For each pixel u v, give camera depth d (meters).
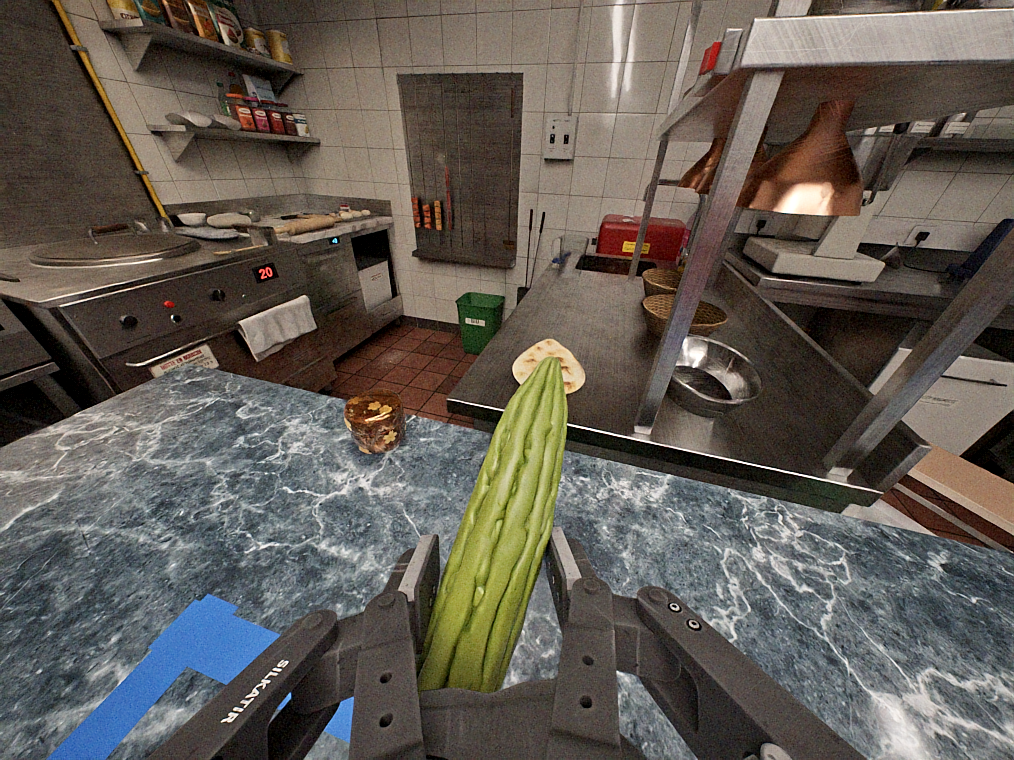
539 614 0.307
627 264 1.584
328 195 2.443
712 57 0.313
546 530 0.129
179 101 1.727
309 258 1.798
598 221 2.056
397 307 2.643
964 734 0.251
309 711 0.084
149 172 1.665
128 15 1.423
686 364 0.721
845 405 0.531
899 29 0.253
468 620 0.115
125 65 1.522
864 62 0.266
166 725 0.238
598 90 1.729
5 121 1.255
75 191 1.448
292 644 0.083
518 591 0.117
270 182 2.252
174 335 1.190
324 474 0.431
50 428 0.481
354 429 0.420
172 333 1.184
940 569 0.357
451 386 2.159
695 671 0.075
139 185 1.638
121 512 0.375
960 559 0.368
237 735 0.064
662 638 0.085
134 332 1.076
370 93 2.032
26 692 0.250
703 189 0.685
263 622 0.293
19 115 1.281
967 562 0.365
